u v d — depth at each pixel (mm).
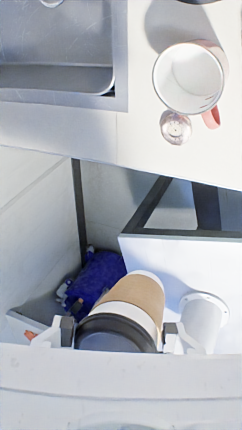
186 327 701
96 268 1817
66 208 1730
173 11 405
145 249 761
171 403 170
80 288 1698
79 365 190
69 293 1732
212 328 701
